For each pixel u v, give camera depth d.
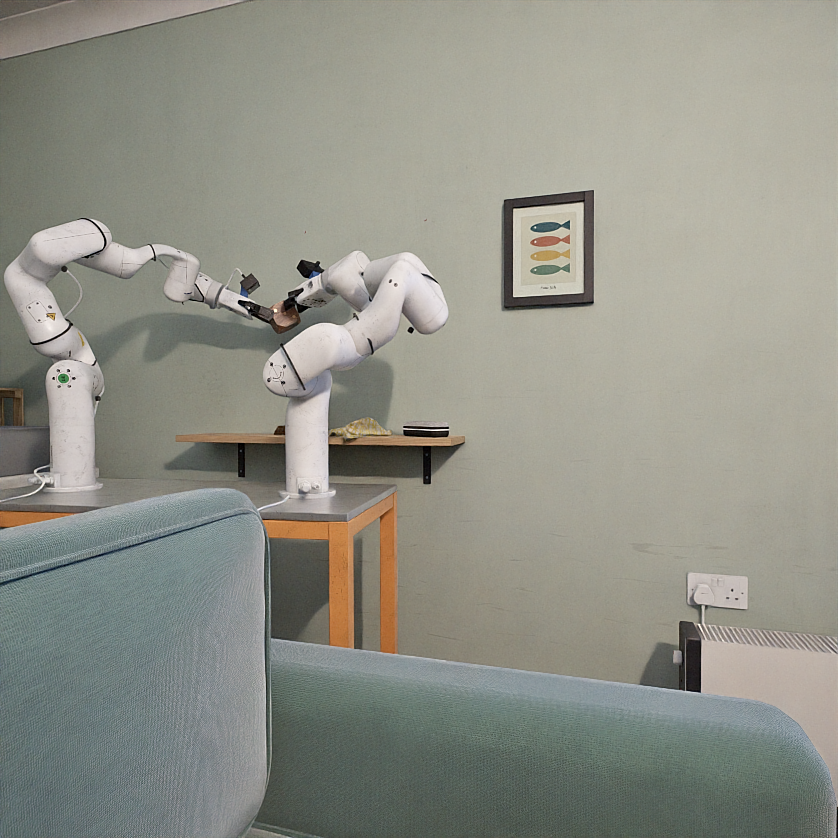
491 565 1.738
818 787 0.566
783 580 1.514
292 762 0.718
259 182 1.940
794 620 1.509
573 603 1.671
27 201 2.235
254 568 0.623
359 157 1.834
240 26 1.948
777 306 1.505
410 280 1.197
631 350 1.611
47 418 2.229
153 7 2.023
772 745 0.591
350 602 1.088
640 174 1.594
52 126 2.192
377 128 1.814
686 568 1.582
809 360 1.487
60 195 2.188
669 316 1.581
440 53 1.751
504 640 1.732
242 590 0.598
